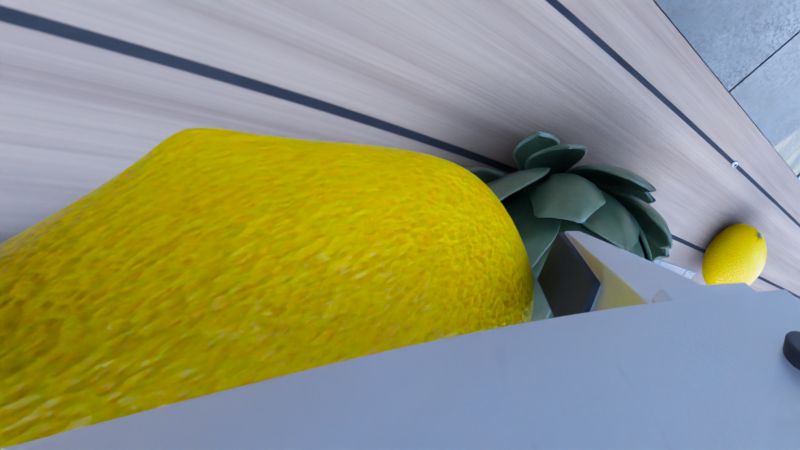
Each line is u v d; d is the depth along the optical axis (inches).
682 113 10.95
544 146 8.79
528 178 7.00
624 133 10.14
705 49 51.71
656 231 9.10
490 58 7.45
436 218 3.19
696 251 15.41
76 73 5.62
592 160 10.03
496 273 3.43
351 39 6.40
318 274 2.70
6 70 5.45
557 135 9.07
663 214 12.93
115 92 5.80
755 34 55.57
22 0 5.24
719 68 55.06
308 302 2.64
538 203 6.87
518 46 7.58
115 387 2.37
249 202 2.80
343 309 2.70
